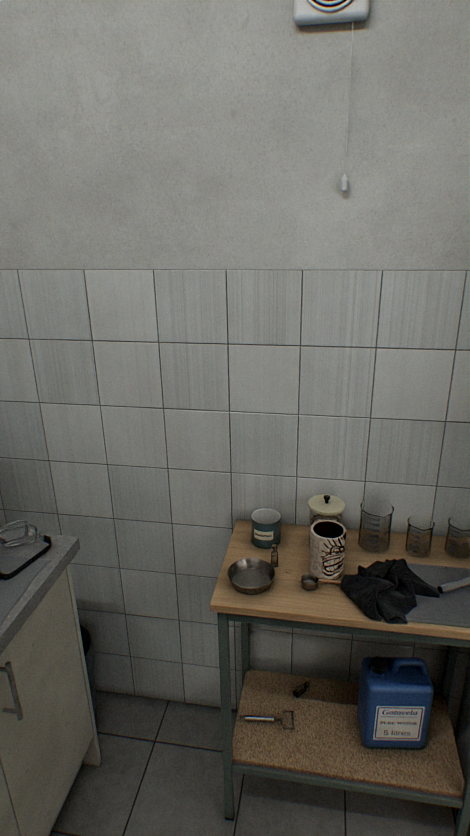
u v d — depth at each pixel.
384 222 1.284
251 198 1.315
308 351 1.429
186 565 1.767
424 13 1.122
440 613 1.259
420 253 1.296
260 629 1.817
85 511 1.756
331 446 1.520
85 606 1.914
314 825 1.604
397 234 1.289
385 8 1.130
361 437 1.494
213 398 1.527
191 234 1.372
